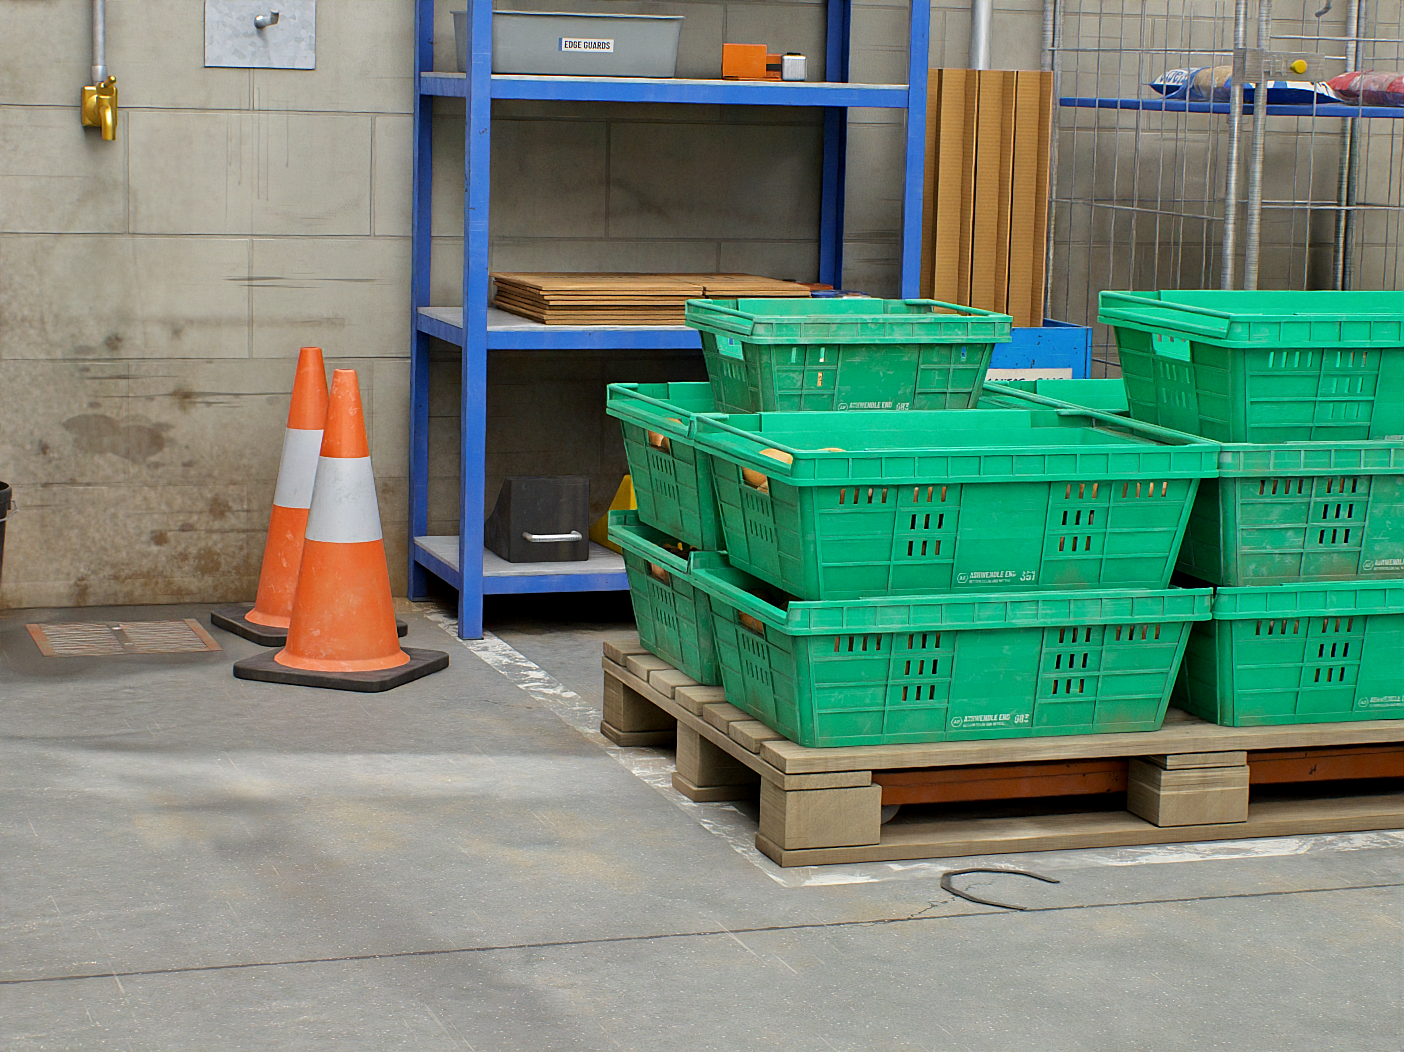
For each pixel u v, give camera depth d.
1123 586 3.988
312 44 5.492
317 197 5.540
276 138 5.500
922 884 3.786
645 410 4.518
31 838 3.891
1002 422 4.275
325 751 4.423
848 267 5.896
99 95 5.284
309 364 5.276
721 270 5.813
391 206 5.587
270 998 3.257
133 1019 3.173
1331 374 4.021
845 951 3.488
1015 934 3.576
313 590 4.921
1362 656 4.103
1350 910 3.720
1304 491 4.034
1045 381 4.727
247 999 3.251
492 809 4.107
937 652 3.895
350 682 4.843
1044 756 3.941
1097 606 3.937
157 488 5.525
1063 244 6.037
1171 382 4.157
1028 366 5.523
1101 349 6.098
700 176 5.771
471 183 5.179
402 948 3.453
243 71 5.463
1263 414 4.007
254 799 4.126
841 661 3.854
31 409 5.431
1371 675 4.122
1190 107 5.391
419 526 5.671
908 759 3.878
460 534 5.293
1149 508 3.965
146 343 5.479
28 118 5.354
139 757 4.354
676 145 5.746
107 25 5.374
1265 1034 3.226
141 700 4.738
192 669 4.987
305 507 5.272
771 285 5.456
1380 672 4.125
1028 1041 3.181
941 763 3.894
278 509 5.294
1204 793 4.028
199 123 5.451
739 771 4.188
